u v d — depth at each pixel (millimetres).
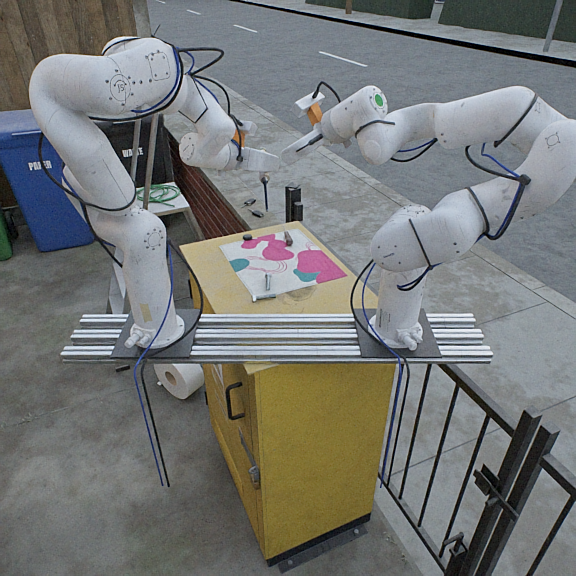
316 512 1562
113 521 1771
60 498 1850
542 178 758
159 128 3184
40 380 2366
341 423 1353
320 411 1283
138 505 1820
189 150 1102
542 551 1089
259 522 1519
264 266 1448
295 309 1272
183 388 2168
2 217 3282
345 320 1182
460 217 811
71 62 748
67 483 1901
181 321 1162
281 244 1559
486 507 1223
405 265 900
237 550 1677
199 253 1520
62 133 789
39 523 1771
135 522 1766
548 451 1010
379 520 1758
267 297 1304
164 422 2140
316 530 1627
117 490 1872
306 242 1567
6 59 3178
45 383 2349
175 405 2221
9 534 1741
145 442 2054
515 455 1078
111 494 1859
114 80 736
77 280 3096
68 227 3324
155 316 1066
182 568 1632
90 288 3019
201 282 1384
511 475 1118
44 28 3175
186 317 1191
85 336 1146
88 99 740
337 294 1326
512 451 1084
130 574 1620
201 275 1415
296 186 1871
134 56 761
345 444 1419
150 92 801
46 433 2102
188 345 1105
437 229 827
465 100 871
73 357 1098
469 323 1179
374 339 1047
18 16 3085
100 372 2405
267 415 1201
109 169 847
